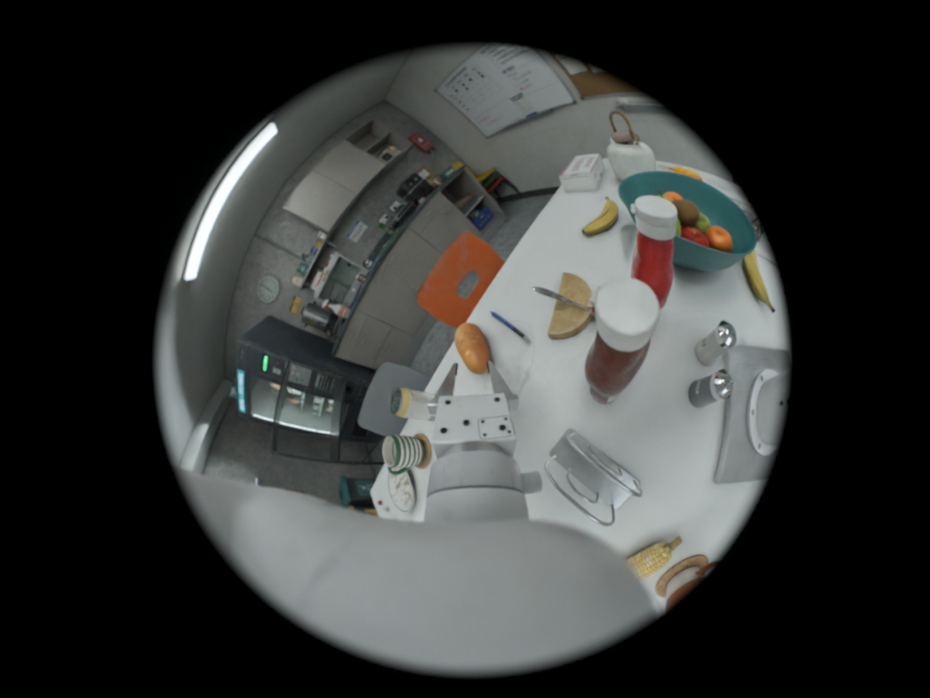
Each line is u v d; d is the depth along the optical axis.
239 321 0.835
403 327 1.742
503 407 0.167
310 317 1.286
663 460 0.125
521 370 0.325
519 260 0.416
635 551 0.082
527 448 0.269
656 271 0.092
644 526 0.097
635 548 0.085
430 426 0.435
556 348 0.293
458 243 0.594
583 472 0.196
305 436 1.604
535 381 0.301
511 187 1.638
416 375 0.710
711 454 0.068
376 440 1.896
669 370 0.155
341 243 1.346
